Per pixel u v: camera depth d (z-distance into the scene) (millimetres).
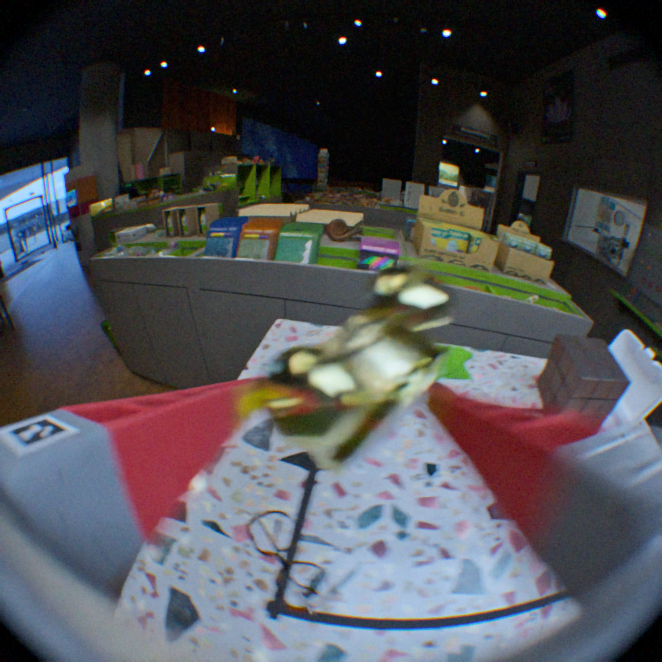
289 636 153
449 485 328
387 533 273
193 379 1406
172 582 183
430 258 988
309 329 661
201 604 169
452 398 85
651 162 815
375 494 323
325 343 134
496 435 54
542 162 3133
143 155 4287
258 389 119
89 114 2485
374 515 296
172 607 154
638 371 331
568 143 2242
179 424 56
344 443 120
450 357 531
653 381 274
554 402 399
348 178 10835
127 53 2008
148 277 1062
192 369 1355
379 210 2461
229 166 4717
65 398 1261
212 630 142
